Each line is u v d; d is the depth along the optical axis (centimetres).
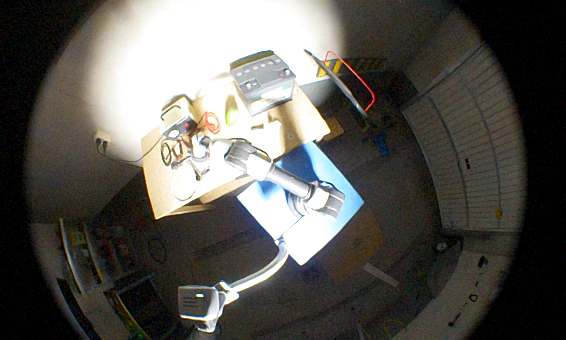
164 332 66.1
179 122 54.2
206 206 119.0
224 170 62.0
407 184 146.1
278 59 50.4
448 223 118.1
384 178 147.2
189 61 43.8
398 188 145.3
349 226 138.7
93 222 82.5
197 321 14.9
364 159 150.4
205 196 115.5
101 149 43.4
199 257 132.6
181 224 137.9
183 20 23.1
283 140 64.2
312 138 64.6
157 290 109.6
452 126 81.0
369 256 132.6
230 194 143.7
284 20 40.9
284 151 63.6
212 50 44.8
